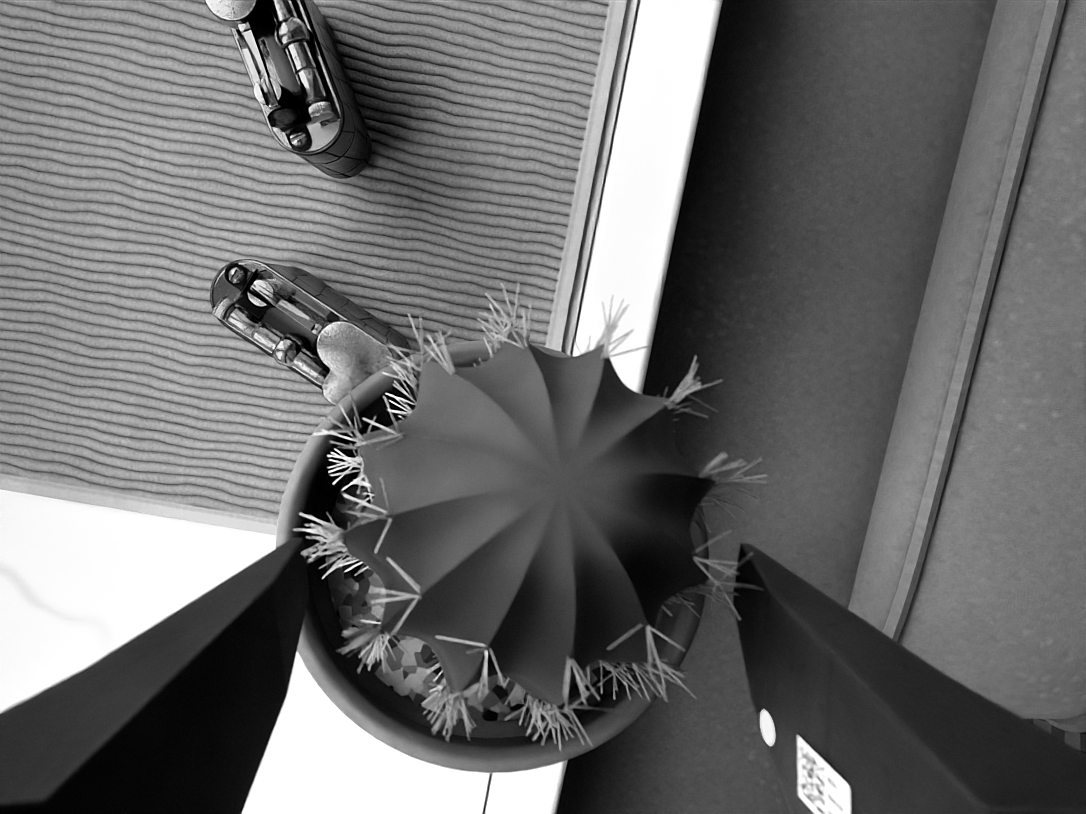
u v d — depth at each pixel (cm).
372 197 30.5
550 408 9.5
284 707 33.4
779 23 38.3
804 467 40.7
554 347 31.4
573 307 31.5
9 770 7.2
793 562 41.3
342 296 30.3
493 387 10.2
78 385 31.1
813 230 39.2
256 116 30.0
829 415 40.4
